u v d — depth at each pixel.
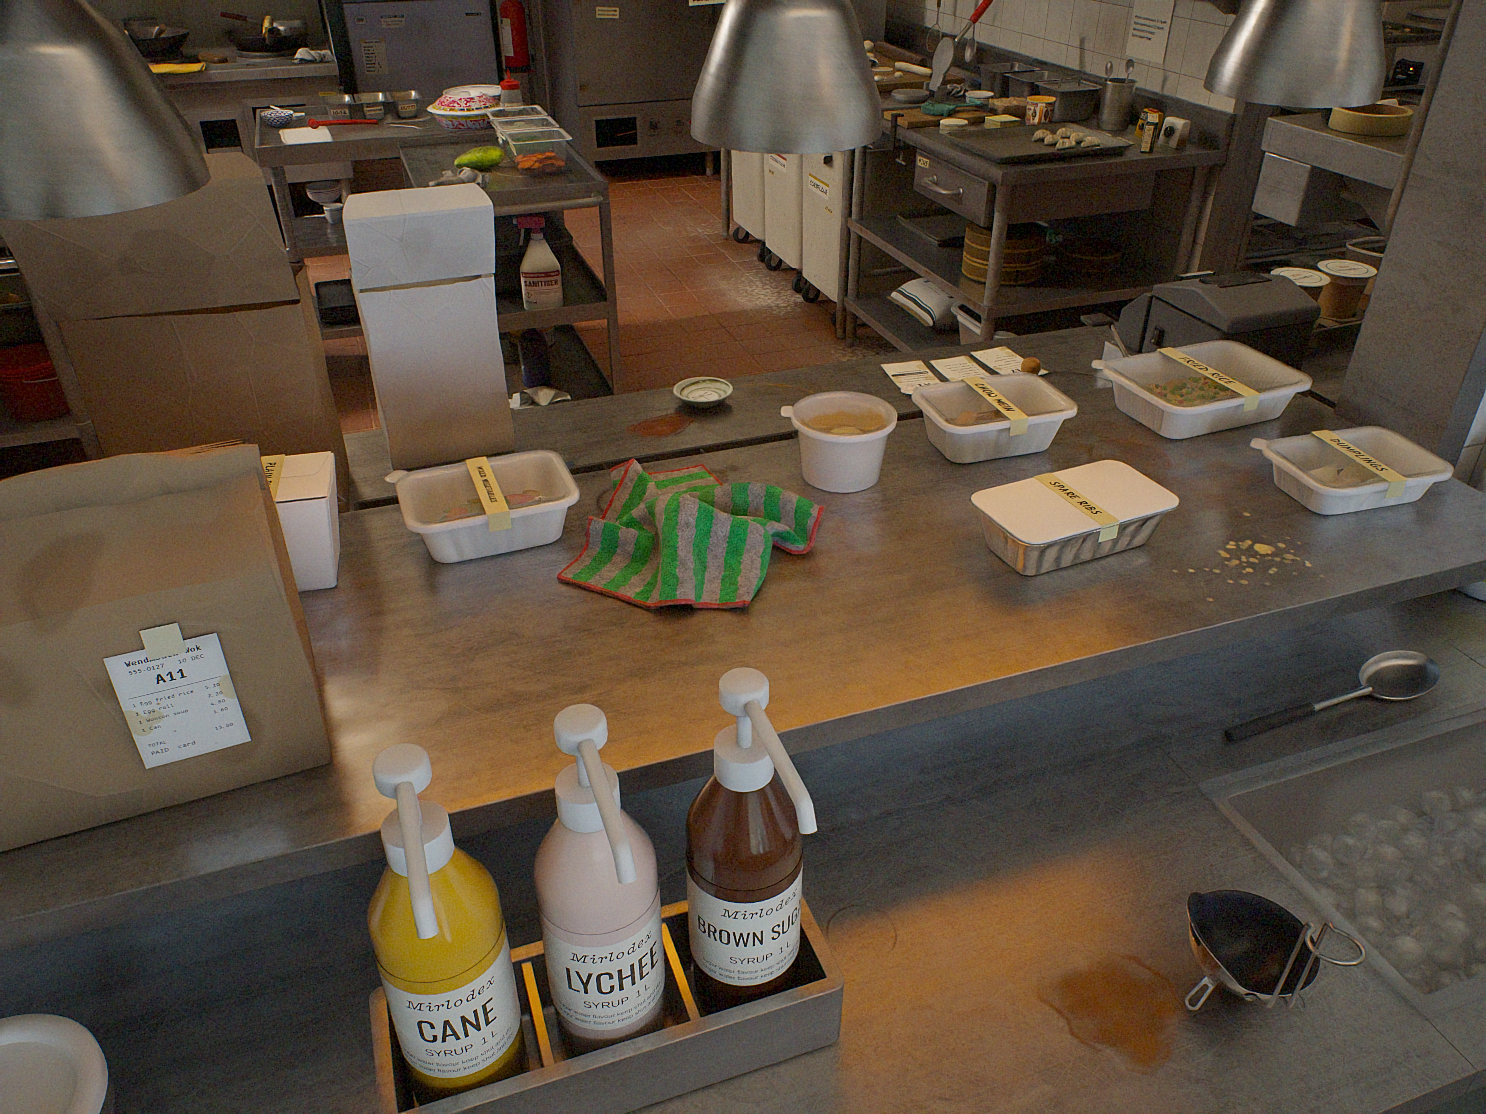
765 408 1.795
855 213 4.070
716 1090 0.816
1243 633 1.065
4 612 0.735
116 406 1.323
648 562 1.117
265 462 1.077
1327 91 0.996
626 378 4.116
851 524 1.196
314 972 0.901
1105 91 3.465
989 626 1.041
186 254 1.217
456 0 7.428
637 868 0.715
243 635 0.798
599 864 0.700
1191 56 3.367
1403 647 1.264
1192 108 3.360
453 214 1.410
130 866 0.798
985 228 3.479
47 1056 0.746
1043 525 1.088
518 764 0.886
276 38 5.095
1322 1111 0.803
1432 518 1.206
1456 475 1.344
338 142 3.477
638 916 0.726
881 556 1.143
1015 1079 0.824
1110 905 0.958
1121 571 1.119
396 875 0.671
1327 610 1.092
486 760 0.890
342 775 0.876
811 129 0.848
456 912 0.678
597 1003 0.754
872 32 4.741
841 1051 0.843
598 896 0.702
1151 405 1.364
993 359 1.961
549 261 3.172
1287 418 1.415
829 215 4.326
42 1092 0.724
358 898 0.964
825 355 4.299
